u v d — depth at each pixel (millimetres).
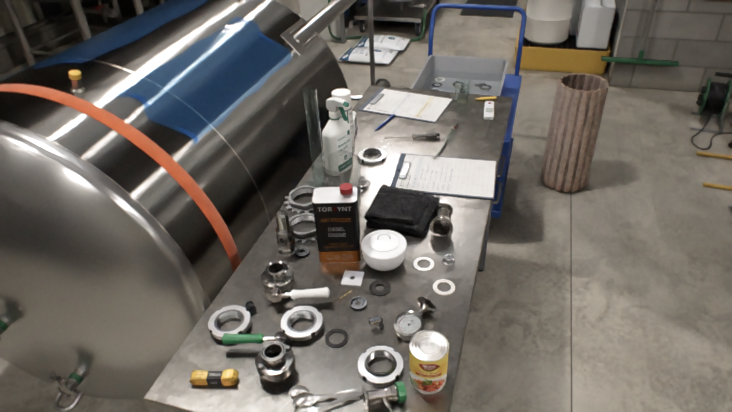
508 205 3088
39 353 1601
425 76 2779
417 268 1358
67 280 1378
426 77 2804
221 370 1130
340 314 1245
